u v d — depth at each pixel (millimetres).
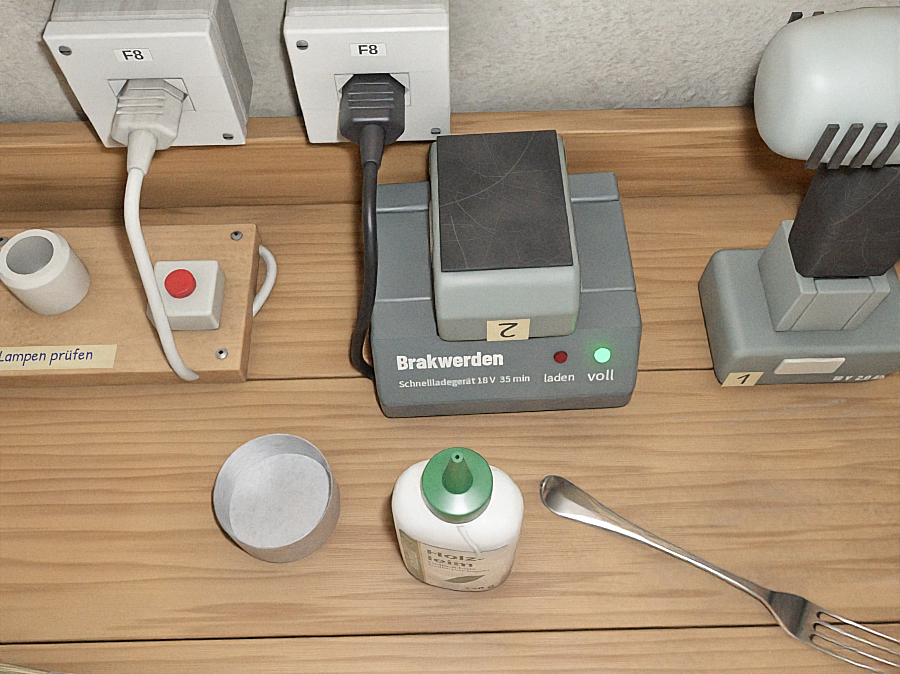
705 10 461
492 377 459
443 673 429
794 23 320
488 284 403
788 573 452
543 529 465
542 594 448
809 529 464
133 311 513
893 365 479
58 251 492
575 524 466
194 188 557
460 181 429
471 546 354
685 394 504
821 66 304
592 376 460
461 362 453
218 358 496
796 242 431
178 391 509
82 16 410
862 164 332
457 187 427
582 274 458
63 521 470
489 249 407
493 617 443
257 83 507
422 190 491
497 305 408
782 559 456
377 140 416
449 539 353
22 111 524
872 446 487
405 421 498
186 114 452
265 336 527
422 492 353
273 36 473
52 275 487
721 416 497
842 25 308
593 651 434
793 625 435
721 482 477
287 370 515
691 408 500
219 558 459
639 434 492
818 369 477
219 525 468
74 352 499
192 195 564
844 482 477
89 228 544
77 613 446
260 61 490
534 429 494
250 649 436
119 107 422
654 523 466
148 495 477
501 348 447
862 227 387
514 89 518
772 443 489
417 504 353
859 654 432
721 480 478
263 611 445
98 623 443
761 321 471
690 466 482
